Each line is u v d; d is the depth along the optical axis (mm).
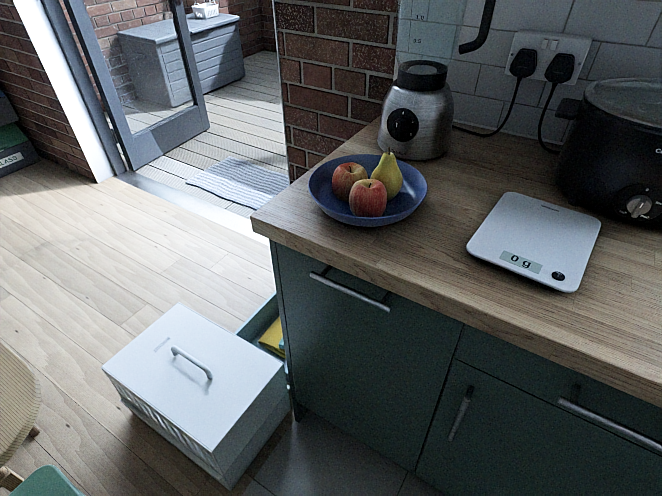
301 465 1271
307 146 1414
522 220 705
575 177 742
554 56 830
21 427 621
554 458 736
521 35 841
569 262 622
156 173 2652
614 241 686
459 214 750
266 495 1208
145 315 1740
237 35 3768
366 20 1050
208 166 2714
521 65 852
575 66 821
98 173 2543
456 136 996
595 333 543
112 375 1197
